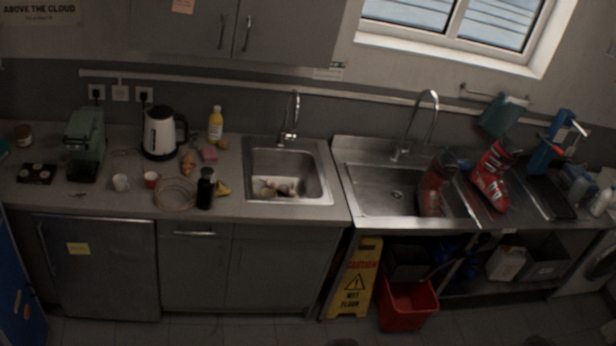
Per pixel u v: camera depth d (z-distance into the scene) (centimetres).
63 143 154.3
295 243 200.6
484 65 220.9
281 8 154.3
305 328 244.5
